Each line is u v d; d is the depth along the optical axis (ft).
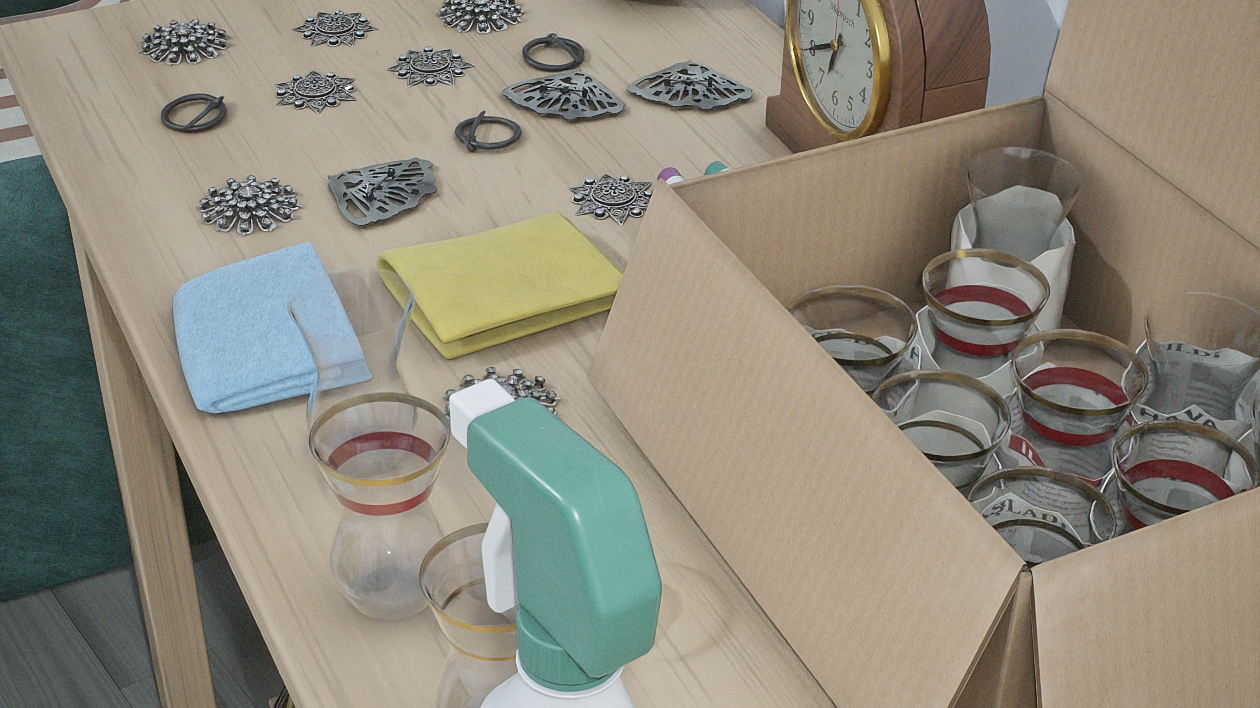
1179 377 3.042
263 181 3.791
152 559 5.066
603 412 3.212
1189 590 2.453
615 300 3.130
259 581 2.868
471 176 3.818
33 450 4.979
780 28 4.365
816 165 3.159
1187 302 3.098
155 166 3.831
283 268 3.422
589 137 3.951
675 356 2.974
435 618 2.811
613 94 4.072
